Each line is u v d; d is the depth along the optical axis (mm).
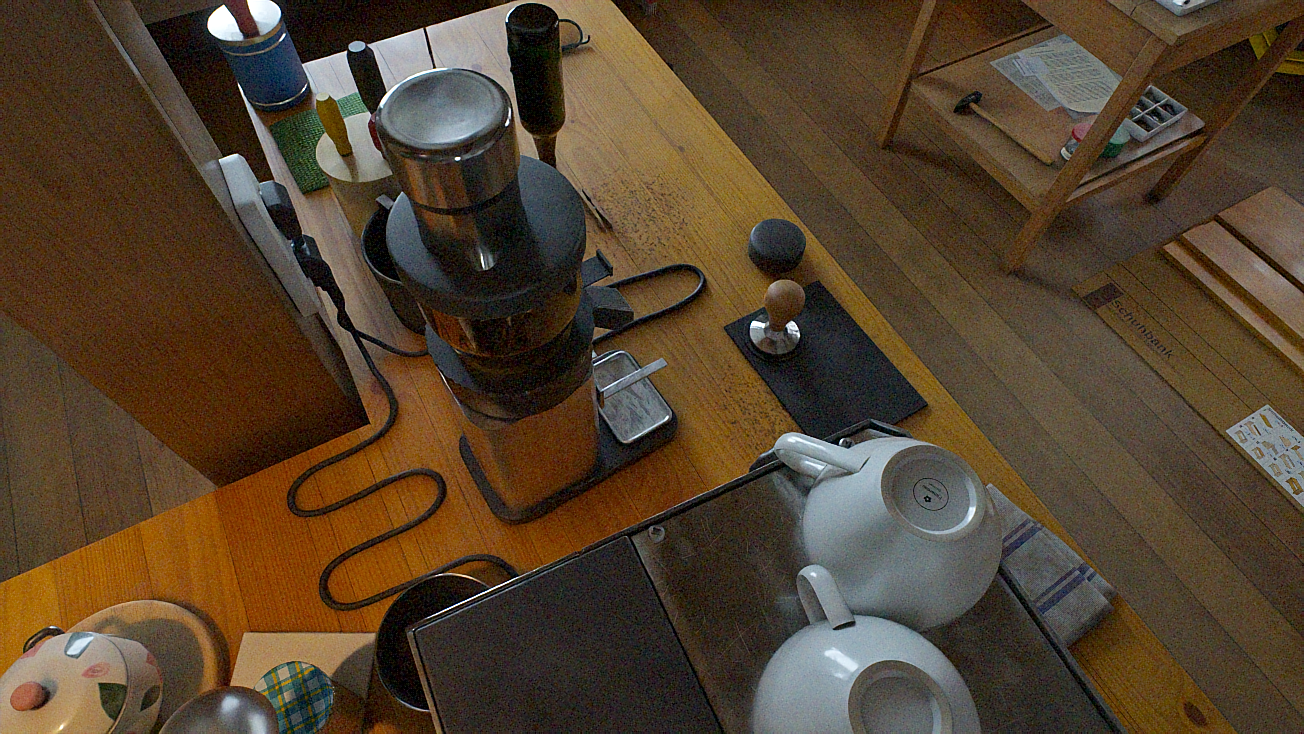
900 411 809
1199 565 1647
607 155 1012
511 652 354
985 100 2067
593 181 987
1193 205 2215
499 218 435
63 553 1622
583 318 573
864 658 300
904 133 2356
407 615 656
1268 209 2180
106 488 1702
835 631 320
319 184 969
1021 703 352
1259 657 1547
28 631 681
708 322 872
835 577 362
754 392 824
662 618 363
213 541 728
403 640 658
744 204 969
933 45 2591
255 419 748
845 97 2441
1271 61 1814
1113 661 682
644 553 387
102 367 605
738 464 779
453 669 349
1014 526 740
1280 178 2281
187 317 608
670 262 917
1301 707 1497
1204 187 2255
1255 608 1599
